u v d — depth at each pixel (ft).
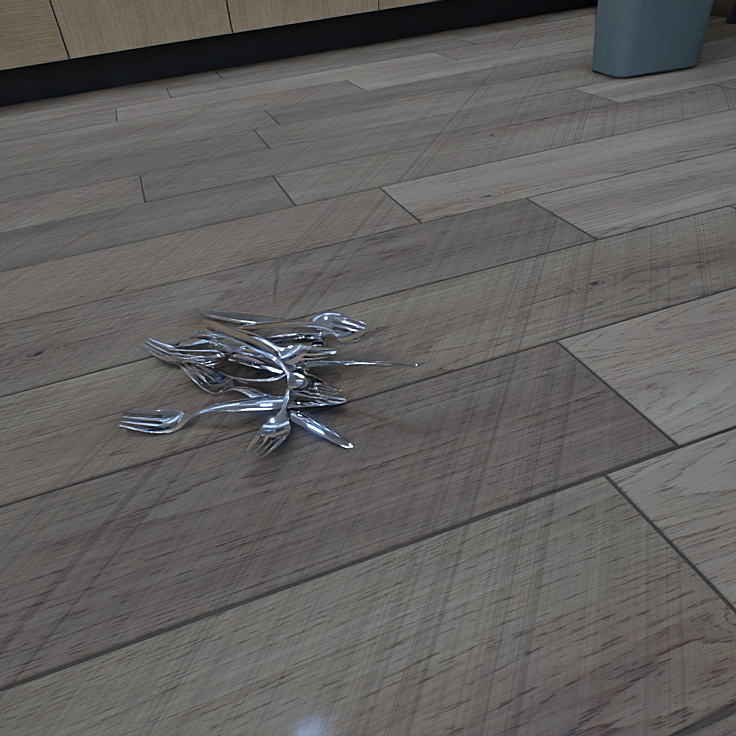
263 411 1.712
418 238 2.514
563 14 6.776
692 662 1.054
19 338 2.176
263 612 1.210
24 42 5.245
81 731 1.061
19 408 1.838
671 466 1.409
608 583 1.188
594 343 1.817
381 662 1.106
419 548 1.295
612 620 1.128
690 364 1.695
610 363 1.733
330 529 1.358
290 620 1.190
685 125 3.334
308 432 1.623
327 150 3.601
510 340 1.871
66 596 1.285
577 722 0.996
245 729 1.037
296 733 1.024
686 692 1.016
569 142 3.294
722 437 1.466
